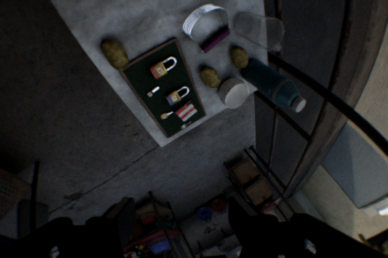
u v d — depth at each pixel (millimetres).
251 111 1931
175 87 606
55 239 50
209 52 581
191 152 1929
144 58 481
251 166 2372
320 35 1567
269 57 865
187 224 3318
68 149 1154
